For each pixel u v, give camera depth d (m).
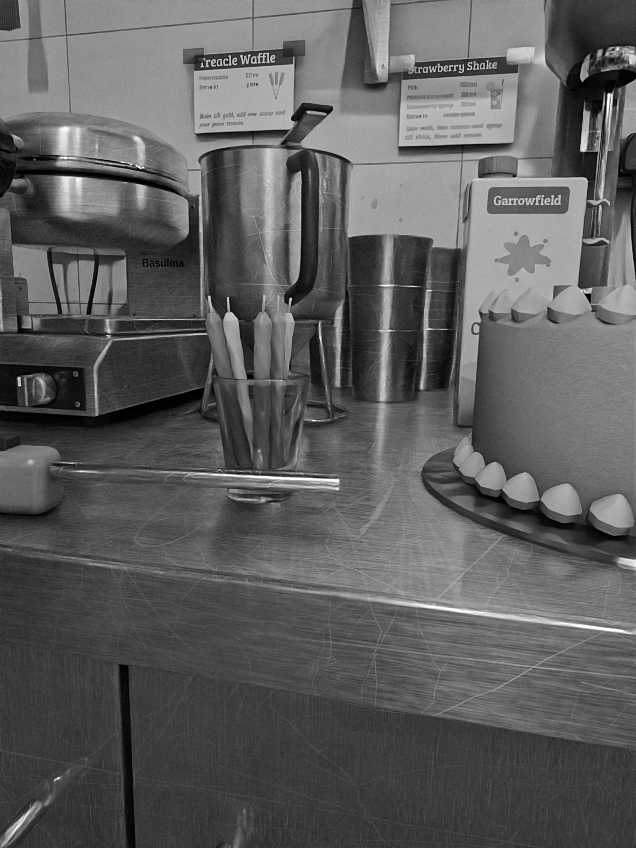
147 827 0.271
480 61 0.789
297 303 0.490
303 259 0.428
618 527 0.247
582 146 0.630
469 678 0.202
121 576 0.227
